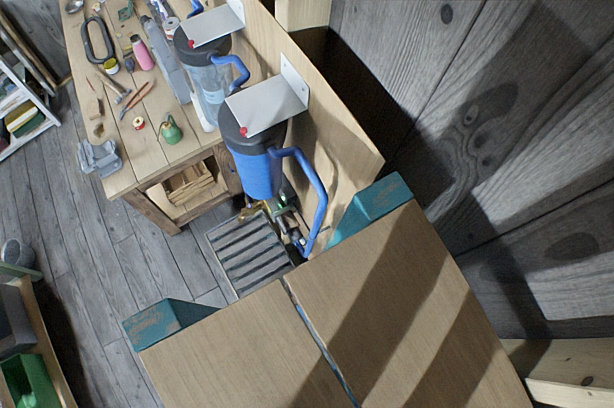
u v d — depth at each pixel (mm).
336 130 508
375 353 330
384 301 347
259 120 562
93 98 1577
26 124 2344
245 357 328
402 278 355
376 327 339
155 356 325
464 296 348
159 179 1585
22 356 1596
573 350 291
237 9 620
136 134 1508
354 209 402
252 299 346
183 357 326
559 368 283
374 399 315
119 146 1488
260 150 583
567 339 322
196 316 419
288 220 1033
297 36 505
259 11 530
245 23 627
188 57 635
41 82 2433
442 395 315
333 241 570
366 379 322
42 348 1814
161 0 1404
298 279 353
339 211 695
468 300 347
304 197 916
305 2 444
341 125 483
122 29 1735
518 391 312
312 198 844
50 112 2382
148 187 1589
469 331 336
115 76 1620
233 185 2103
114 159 1440
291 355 329
